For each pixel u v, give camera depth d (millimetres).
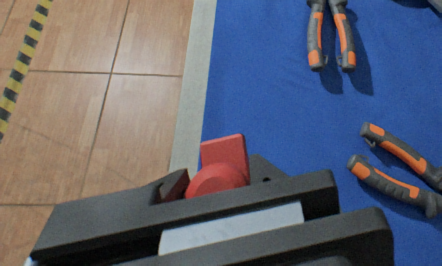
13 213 1105
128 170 1200
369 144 480
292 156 481
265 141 486
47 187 1148
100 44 1390
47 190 1145
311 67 518
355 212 106
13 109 1241
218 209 112
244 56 539
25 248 1069
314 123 506
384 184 455
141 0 1501
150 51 1403
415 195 457
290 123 501
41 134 1217
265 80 526
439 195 464
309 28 553
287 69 538
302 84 530
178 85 1355
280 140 489
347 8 603
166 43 1426
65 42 1376
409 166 495
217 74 521
